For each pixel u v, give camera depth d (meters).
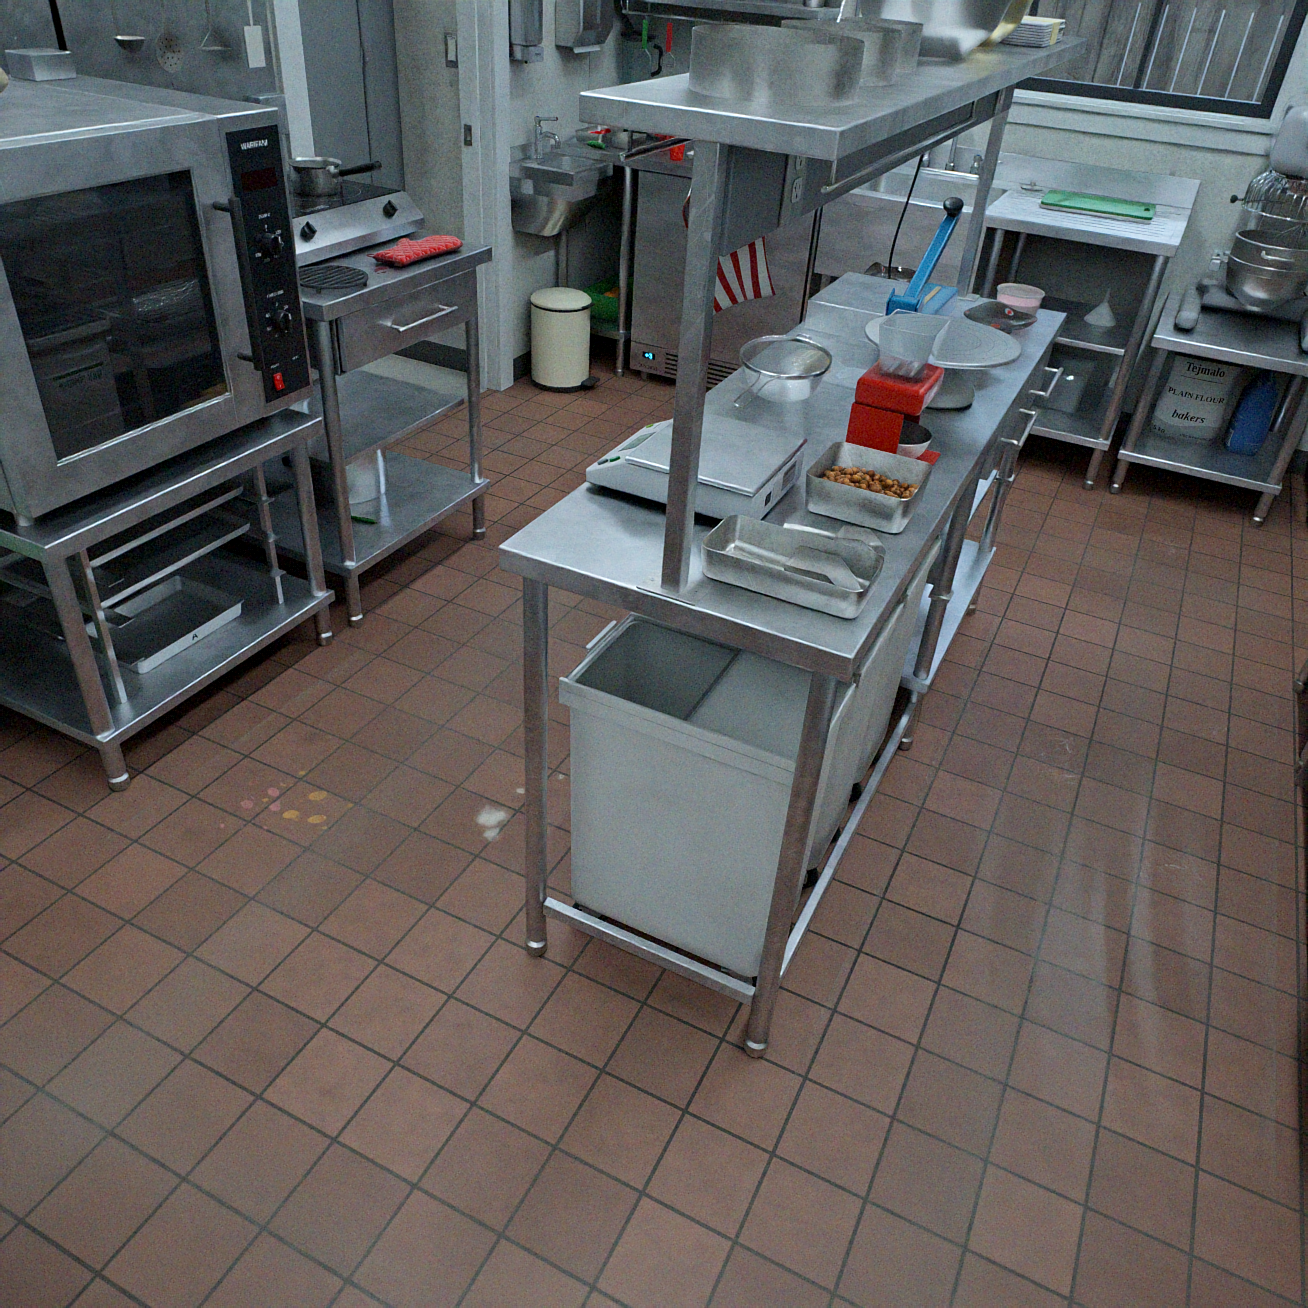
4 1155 1.669
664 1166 1.723
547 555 1.526
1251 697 2.932
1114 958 2.139
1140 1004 2.049
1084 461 4.218
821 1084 1.863
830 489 1.648
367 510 3.080
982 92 1.596
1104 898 2.273
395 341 2.668
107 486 2.166
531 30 3.765
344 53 3.939
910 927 2.172
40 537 1.983
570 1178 1.696
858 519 1.655
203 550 2.477
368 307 2.541
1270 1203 1.736
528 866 1.918
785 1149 1.760
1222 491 4.064
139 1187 1.642
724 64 1.177
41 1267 1.539
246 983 1.960
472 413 3.143
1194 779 2.623
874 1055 1.918
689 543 1.430
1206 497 4.009
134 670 2.440
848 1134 1.789
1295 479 4.204
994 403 2.147
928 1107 1.840
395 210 2.825
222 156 2.065
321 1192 1.653
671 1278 1.581
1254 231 3.658
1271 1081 1.926
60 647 2.507
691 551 1.562
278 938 2.049
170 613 2.650
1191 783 2.609
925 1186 1.723
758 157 1.225
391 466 3.329
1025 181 4.154
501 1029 1.914
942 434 1.994
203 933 2.047
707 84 1.203
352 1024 1.903
